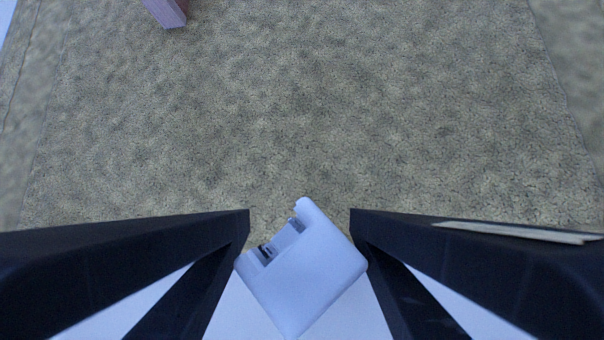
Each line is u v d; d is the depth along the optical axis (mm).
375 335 124
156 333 55
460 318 121
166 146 165
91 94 187
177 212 152
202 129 165
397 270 70
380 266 72
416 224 50
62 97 190
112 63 192
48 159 176
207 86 174
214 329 135
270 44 175
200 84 175
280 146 154
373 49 162
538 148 132
